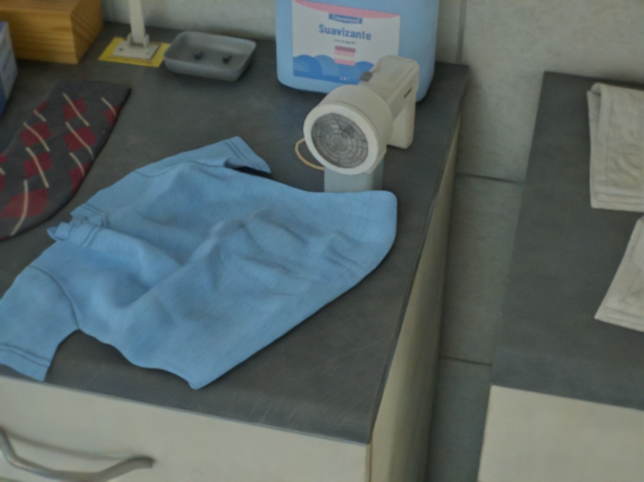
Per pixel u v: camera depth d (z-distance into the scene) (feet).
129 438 3.172
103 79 4.008
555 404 3.122
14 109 3.859
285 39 3.816
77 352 2.961
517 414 3.182
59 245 3.288
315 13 3.712
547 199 3.445
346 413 2.807
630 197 3.433
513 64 4.048
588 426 3.145
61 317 3.035
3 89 3.838
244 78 4.013
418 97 3.843
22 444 3.315
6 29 3.901
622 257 3.235
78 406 3.138
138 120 3.806
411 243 3.308
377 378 2.892
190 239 3.276
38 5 4.009
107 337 2.959
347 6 3.664
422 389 4.430
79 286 3.135
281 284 3.135
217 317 3.030
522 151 4.266
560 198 3.449
